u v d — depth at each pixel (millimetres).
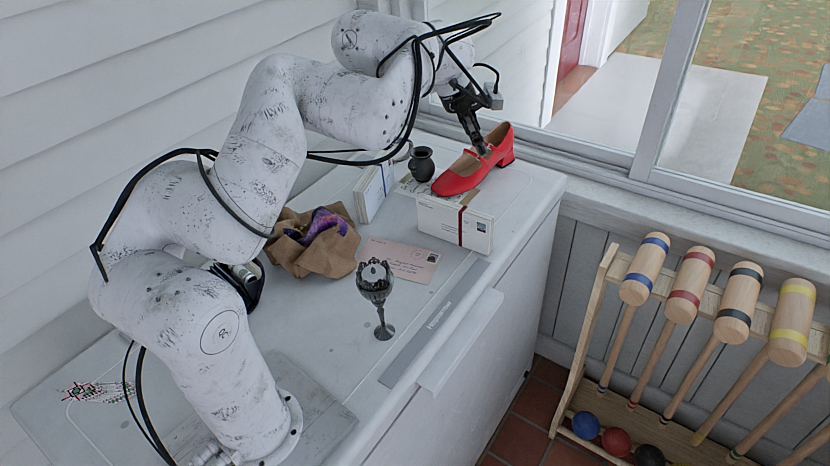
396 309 846
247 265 878
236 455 617
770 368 1209
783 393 1231
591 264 1353
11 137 769
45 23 758
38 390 767
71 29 787
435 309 840
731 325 899
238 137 491
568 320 1549
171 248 548
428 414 883
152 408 730
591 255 1334
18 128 774
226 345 491
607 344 1509
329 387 738
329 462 652
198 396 523
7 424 921
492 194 1078
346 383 742
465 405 1083
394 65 555
